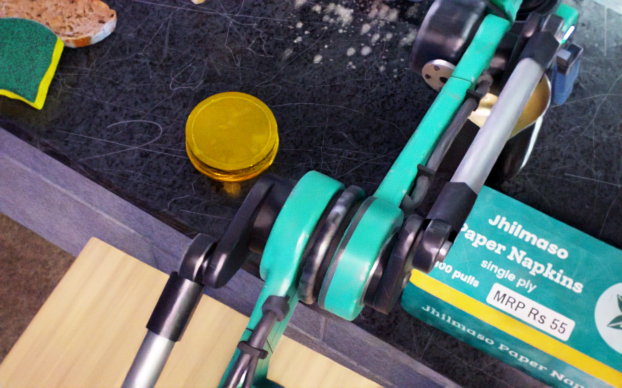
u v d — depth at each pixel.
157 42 1.007
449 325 0.869
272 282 0.544
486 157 0.565
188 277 0.537
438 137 0.621
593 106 0.984
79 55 0.999
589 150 0.964
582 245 0.858
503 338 0.836
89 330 0.840
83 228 1.853
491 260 0.851
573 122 0.977
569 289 0.841
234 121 0.947
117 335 0.839
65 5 1.006
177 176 0.946
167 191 0.939
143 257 1.796
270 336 0.554
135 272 0.862
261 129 0.944
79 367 0.827
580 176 0.952
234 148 0.935
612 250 0.856
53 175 1.717
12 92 0.955
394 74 0.996
